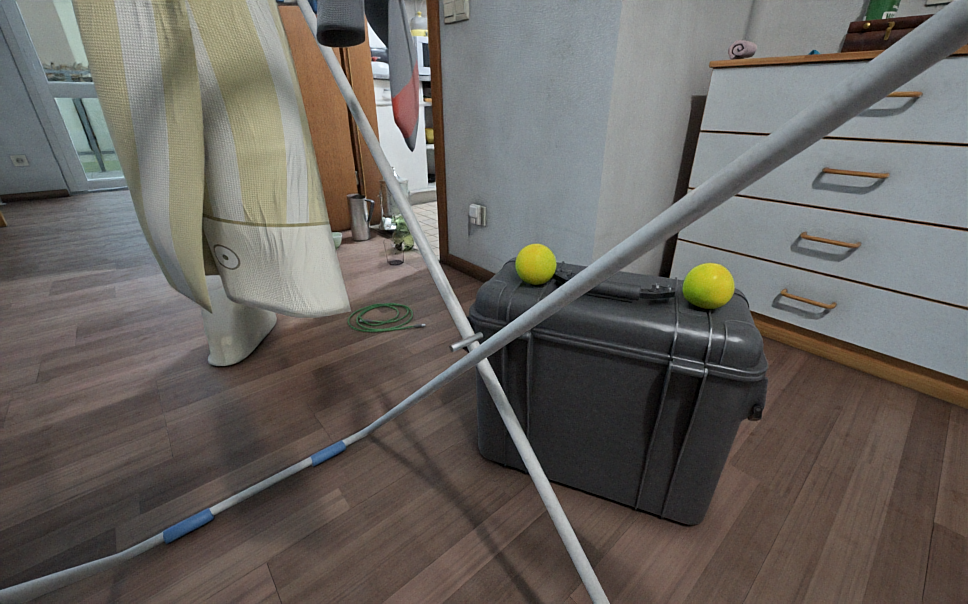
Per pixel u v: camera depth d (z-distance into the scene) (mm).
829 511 804
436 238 2398
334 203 2425
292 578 683
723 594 666
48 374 1184
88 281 1792
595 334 672
